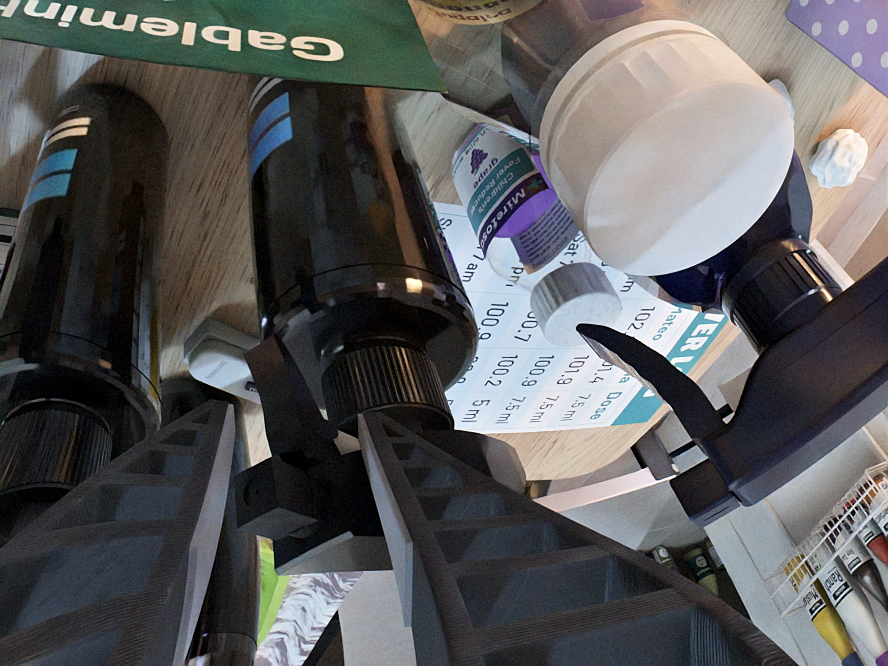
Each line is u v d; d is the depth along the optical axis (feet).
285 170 0.734
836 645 3.772
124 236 0.723
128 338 0.604
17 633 0.191
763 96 0.401
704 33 0.451
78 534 0.228
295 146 0.762
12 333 0.526
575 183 0.411
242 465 1.117
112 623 0.190
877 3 1.090
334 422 0.523
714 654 0.191
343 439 0.457
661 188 0.406
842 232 5.914
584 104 0.420
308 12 0.534
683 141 0.396
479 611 0.220
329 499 0.372
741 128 0.406
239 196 1.110
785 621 4.383
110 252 0.682
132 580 0.226
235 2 0.515
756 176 0.429
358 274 0.591
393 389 0.534
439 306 0.607
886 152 5.690
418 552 0.241
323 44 0.496
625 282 1.463
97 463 0.504
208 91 1.024
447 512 0.308
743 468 0.472
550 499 3.329
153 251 0.771
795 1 1.273
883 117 1.532
